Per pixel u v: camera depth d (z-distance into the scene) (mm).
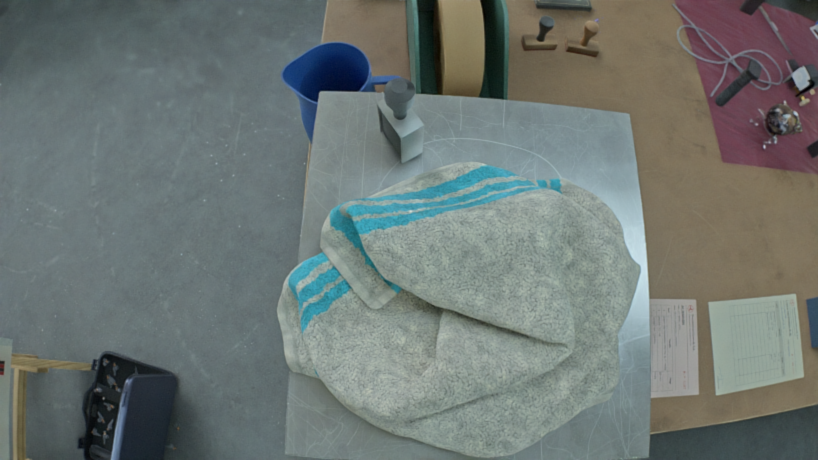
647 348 379
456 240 344
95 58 1729
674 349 621
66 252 1503
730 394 604
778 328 629
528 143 426
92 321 1442
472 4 538
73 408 1359
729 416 595
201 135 1626
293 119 1644
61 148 1613
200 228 1535
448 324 351
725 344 623
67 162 1597
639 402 368
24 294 1456
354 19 754
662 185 687
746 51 764
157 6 1799
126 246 1514
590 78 733
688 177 692
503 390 320
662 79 740
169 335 1440
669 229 668
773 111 652
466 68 558
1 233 1516
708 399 602
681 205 679
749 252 662
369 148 421
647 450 357
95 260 1498
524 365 331
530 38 729
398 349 356
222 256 1512
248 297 1480
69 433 1335
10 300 1447
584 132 431
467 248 345
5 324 1422
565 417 346
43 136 1629
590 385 349
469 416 335
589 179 418
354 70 601
